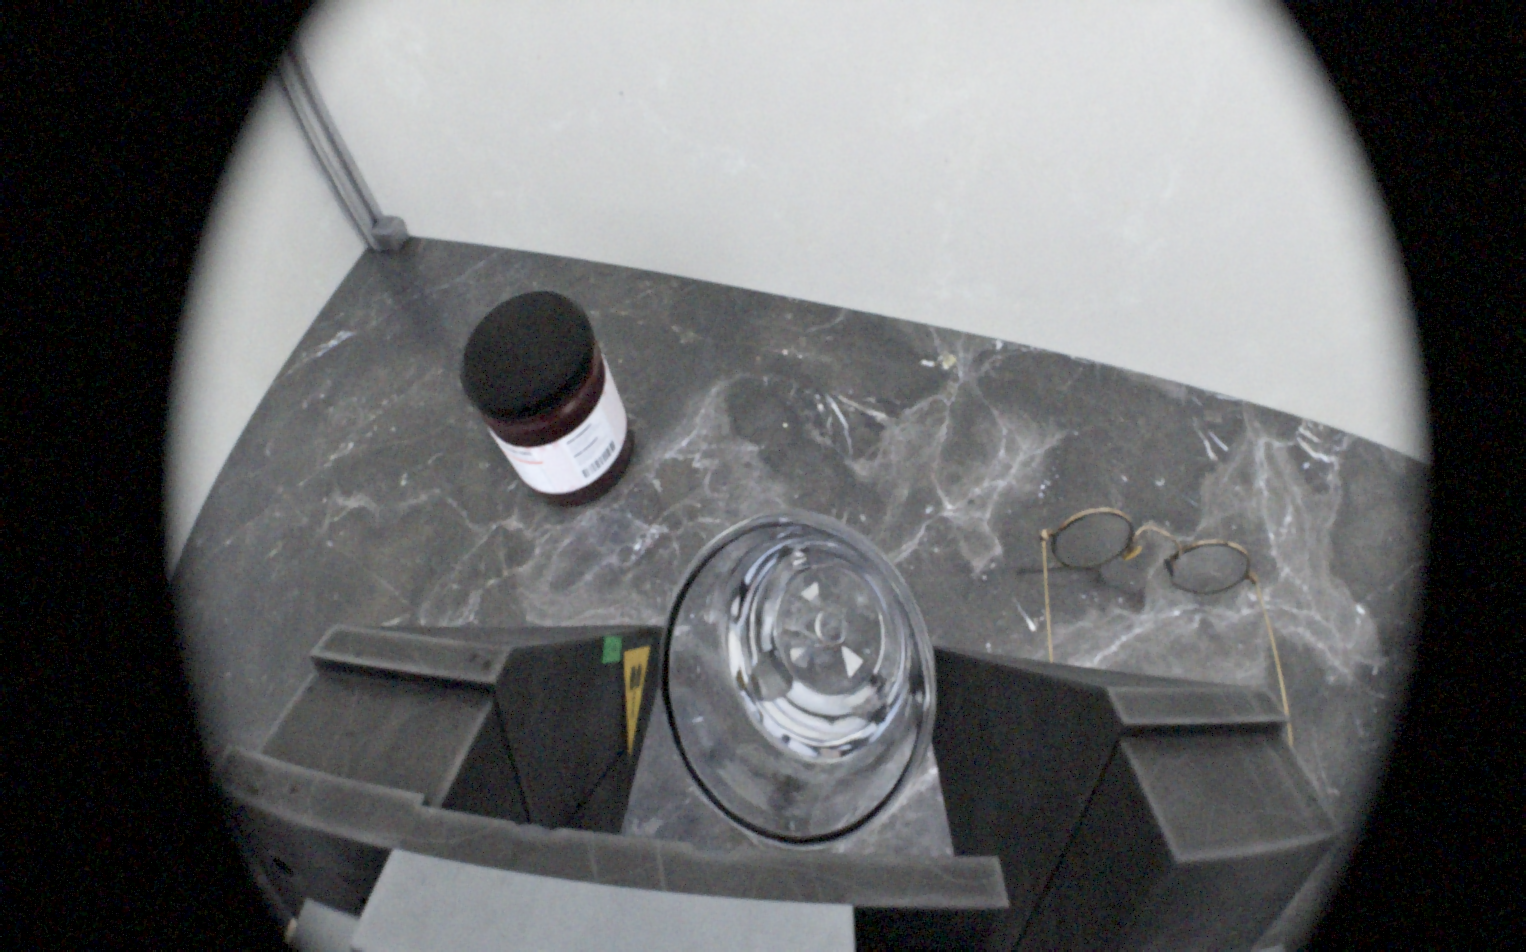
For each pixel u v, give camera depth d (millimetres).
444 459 325
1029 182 275
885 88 260
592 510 307
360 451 329
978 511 301
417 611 282
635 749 127
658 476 315
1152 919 55
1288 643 262
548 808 77
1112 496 303
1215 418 325
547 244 396
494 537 301
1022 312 335
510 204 375
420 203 394
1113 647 266
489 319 263
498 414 243
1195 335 310
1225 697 65
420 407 343
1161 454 314
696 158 316
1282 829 53
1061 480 308
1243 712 63
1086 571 284
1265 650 261
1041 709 83
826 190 310
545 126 321
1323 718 244
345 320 383
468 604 284
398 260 410
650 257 382
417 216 405
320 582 290
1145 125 237
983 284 328
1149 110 231
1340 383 297
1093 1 207
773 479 313
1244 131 222
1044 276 313
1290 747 61
